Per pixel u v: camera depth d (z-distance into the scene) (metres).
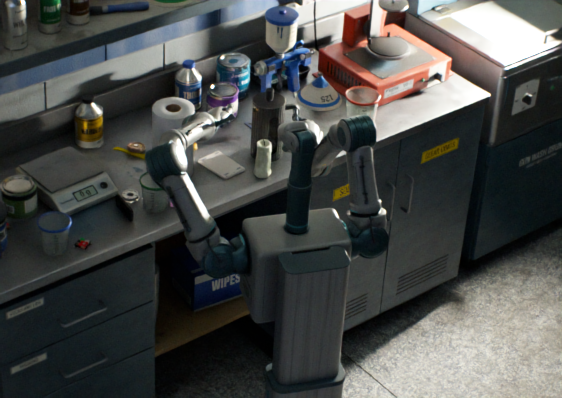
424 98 4.798
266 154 4.316
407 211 4.832
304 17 4.965
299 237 3.731
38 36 4.116
